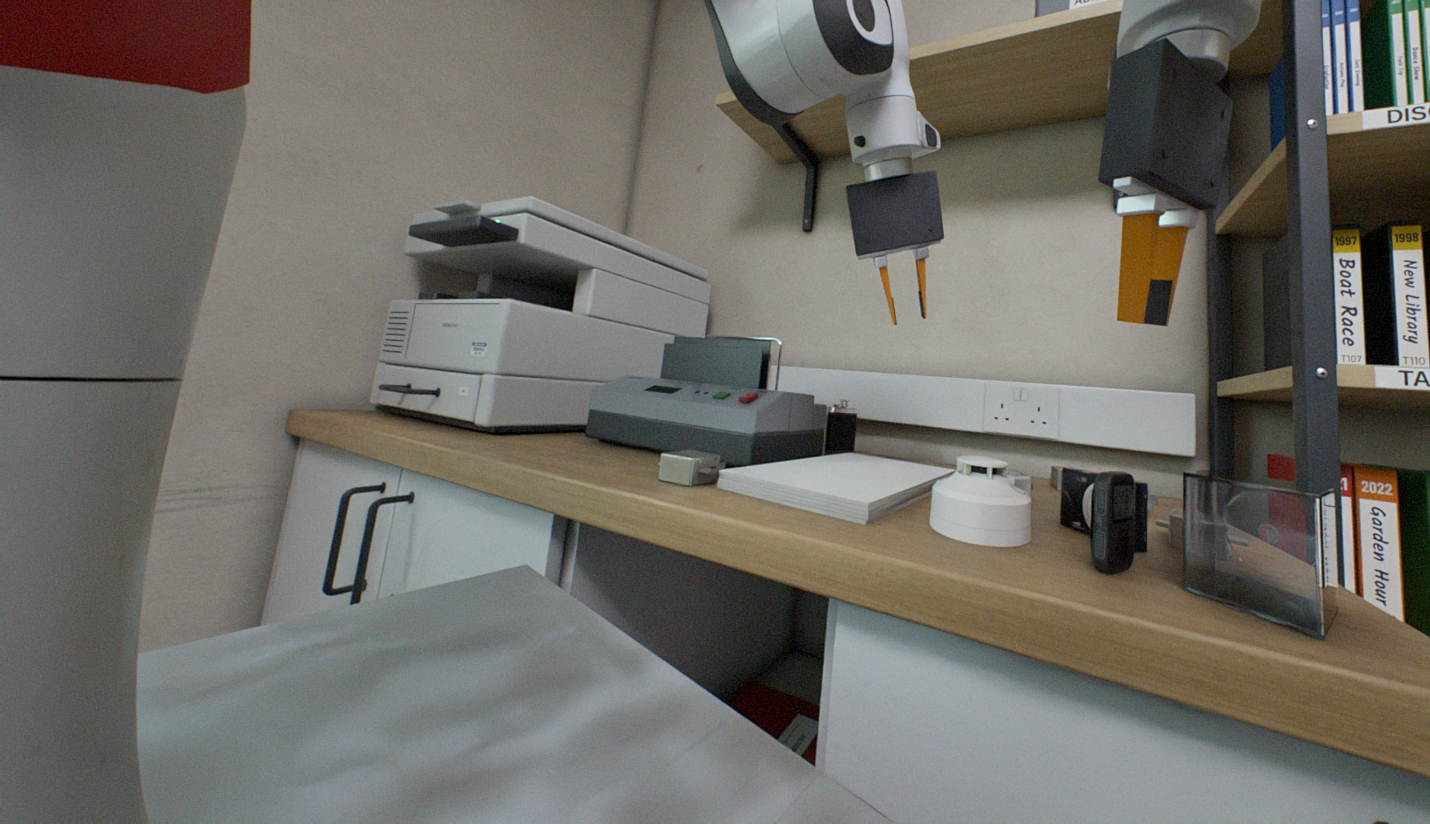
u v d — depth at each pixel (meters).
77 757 0.110
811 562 0.342
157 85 0.113
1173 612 0.270
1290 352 0.549
